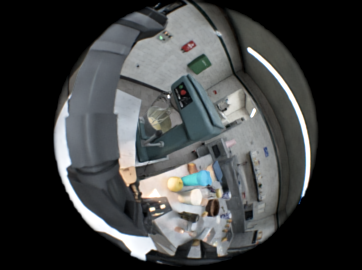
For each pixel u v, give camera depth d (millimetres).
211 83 2703
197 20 597
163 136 733
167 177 468
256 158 2006
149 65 1447
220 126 546
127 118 401
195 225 389
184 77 582
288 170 1191
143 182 348
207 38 1074
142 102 1715
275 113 1607
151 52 1155
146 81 1844
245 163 1997
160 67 1614
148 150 869
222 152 2665
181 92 568
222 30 813
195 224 396
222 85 2647
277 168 1503
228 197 742
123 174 152
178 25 694
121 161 299
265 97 1803
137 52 1014
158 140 770
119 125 351
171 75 1964
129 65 1205
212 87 2869
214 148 2337
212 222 521
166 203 167
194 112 523
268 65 755
